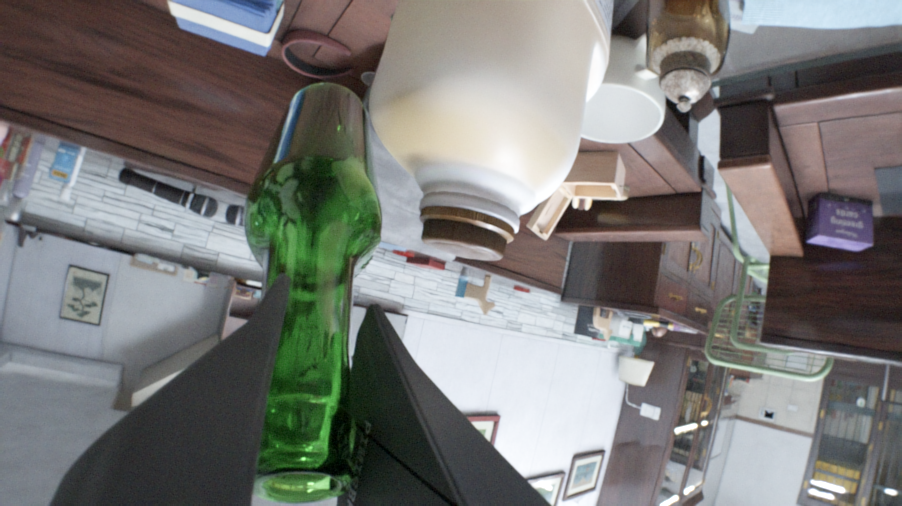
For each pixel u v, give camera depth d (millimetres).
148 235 822
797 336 867
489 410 1546
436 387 84
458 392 1442
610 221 1212
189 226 882
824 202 745
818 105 501
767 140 555
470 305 1453
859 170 613
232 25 553
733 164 597
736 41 297
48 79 515
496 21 131
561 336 1803
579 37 160
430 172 167
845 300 784
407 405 76
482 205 161
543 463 1794
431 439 67
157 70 639
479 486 60
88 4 537
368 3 573
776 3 229
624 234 1173
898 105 416
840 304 793
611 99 397
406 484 68
